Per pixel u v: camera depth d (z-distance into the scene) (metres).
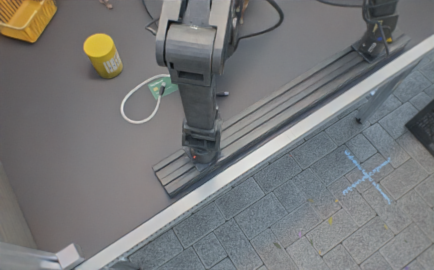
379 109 1.716
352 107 1.724
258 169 1.593
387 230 1.467
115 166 0.817
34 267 0.584
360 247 1.439
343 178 1.567
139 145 0.839
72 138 0.850
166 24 0.423
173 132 0.853
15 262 0.530
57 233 0.753
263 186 1.555
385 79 0.923
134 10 1.026
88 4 1.039
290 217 1.496
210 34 0.418
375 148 1.632
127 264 1.215
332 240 1.452
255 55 0.950
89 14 1.022
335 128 1.674
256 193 1.542
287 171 1.585
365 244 1.444
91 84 0.917
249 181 1.567
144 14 1.019
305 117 0.867
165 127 0.859
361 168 1.587
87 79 0.924
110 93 0.904
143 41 0.976
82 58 0.953
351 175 1.573
